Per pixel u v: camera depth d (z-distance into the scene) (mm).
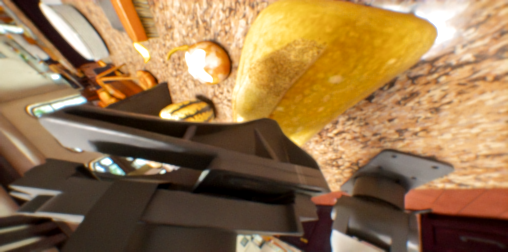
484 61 119
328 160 306
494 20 105
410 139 190
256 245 3302
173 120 57
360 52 91
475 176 177
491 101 131
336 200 237
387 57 93
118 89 641
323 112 141
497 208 920
